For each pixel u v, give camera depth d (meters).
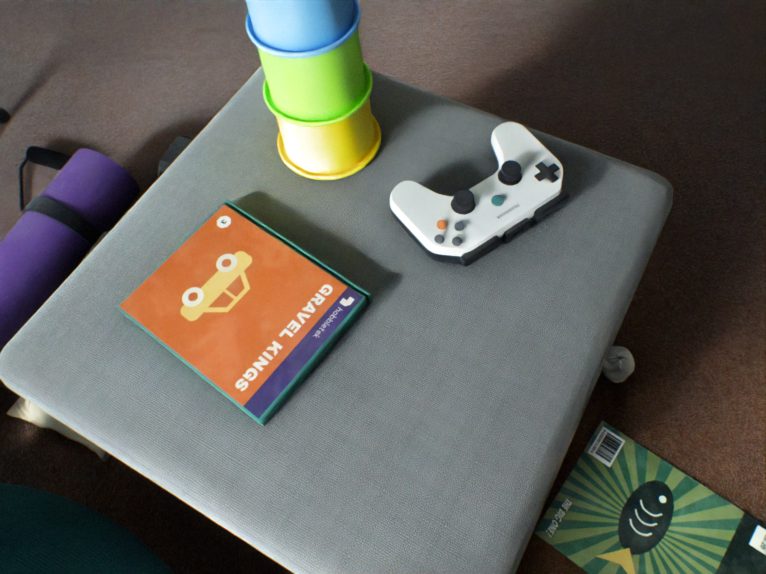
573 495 0.770
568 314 0.502
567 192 0.532
